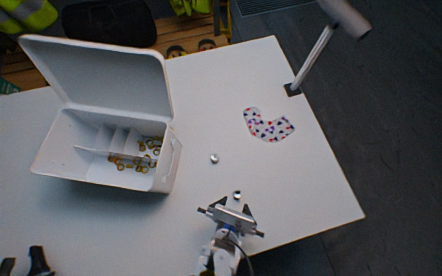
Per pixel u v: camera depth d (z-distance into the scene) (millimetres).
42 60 463
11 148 692
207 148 690
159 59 395
